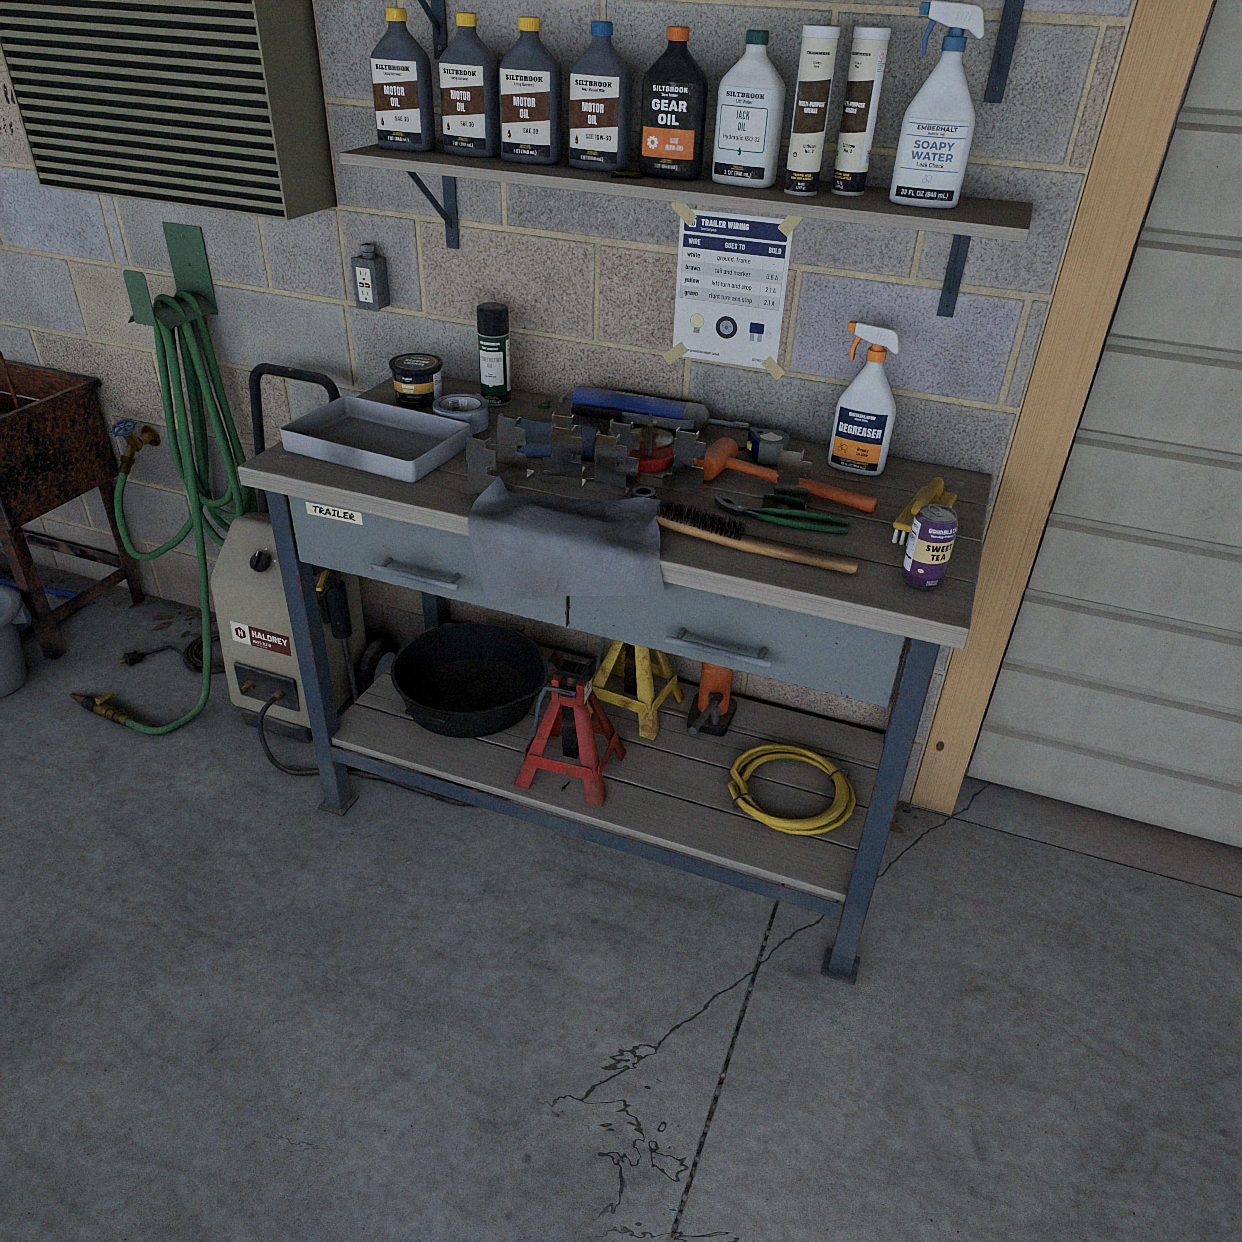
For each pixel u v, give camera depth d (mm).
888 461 1891
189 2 1779
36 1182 1569
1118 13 1439
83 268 2403
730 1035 1830
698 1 1628
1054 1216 1583
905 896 2122
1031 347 1721
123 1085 1707
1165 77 1460
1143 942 2043
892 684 1542
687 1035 1827
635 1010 1866
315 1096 1703
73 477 2586
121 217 2280
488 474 1778
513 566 1648
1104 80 1486
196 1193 1564
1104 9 1442
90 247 2361
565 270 1956
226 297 2293
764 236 1784
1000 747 2354
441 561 1747
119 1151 1614
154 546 2863
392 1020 1830
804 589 1487
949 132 1470
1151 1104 1748
